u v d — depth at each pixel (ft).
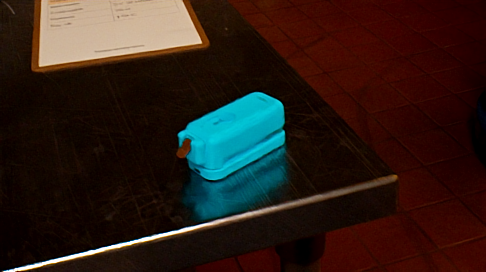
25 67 3.022
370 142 7.396
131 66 2.942
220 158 2.146
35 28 3.379
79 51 3.087
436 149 7.172
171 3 3.503
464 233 6.020
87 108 2.654
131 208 2.087
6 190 2.223
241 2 11.237
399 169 6.932
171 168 2.255
